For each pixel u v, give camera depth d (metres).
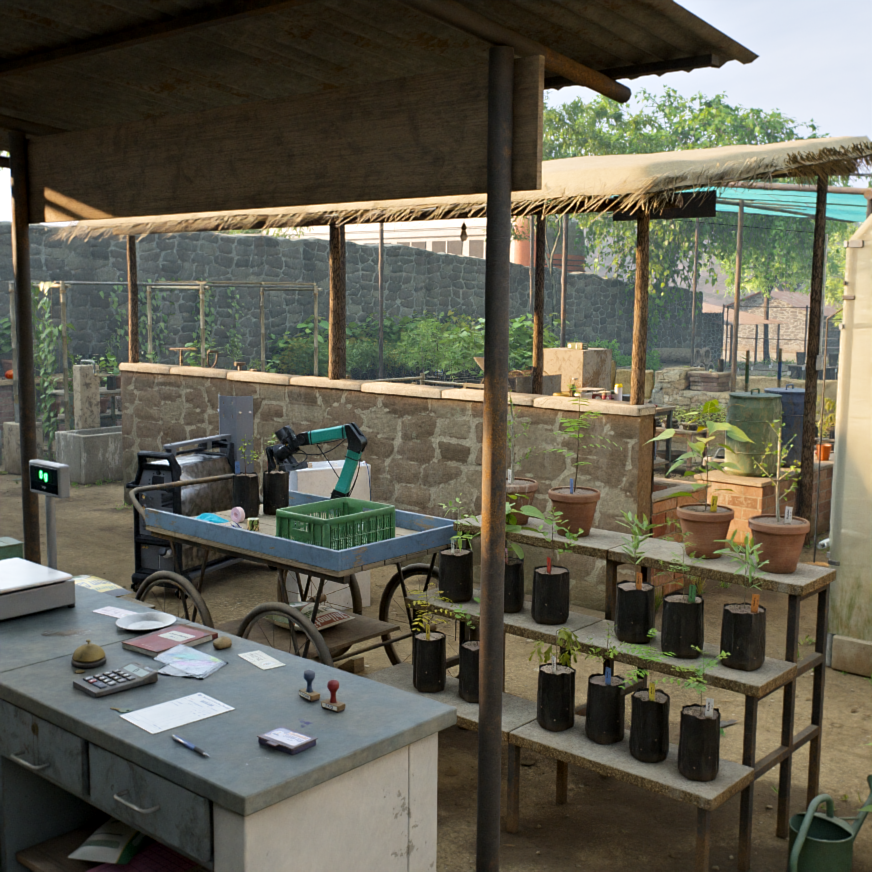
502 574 2.499
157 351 15.262
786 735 3.664
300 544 4.284
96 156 3.450
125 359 14.877
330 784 2.277
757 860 3.570
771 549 3.683
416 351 15.288
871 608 5.281
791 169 6.802
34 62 2.962
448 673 5.309
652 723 3.412
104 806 2.404
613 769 3.406
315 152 2.810
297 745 2.265
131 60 2.977
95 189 3.470
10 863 2.782
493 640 2.507
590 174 5.855
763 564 3.721
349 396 7.524
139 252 14.907
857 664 5.317
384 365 17.514
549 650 3.672
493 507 2.469
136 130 3.301
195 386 8.641
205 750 2.275
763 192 12.172
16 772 2.772
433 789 2.536
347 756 2.264
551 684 3.655
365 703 2.545
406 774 2.458
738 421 7.874
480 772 2.558
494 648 2.510
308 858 2.248
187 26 2.527
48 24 2.709
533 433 6.542
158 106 3.492
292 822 2.204
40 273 13.848
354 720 2.443
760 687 3.380
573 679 3.681
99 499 9.673
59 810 2.875
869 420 5.213
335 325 7.655
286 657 2.862
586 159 8.591
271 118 2.907
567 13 2.368
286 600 4.431
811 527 8.373
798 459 8.303
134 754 2.297
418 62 2.812
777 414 7.847
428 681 4.008
